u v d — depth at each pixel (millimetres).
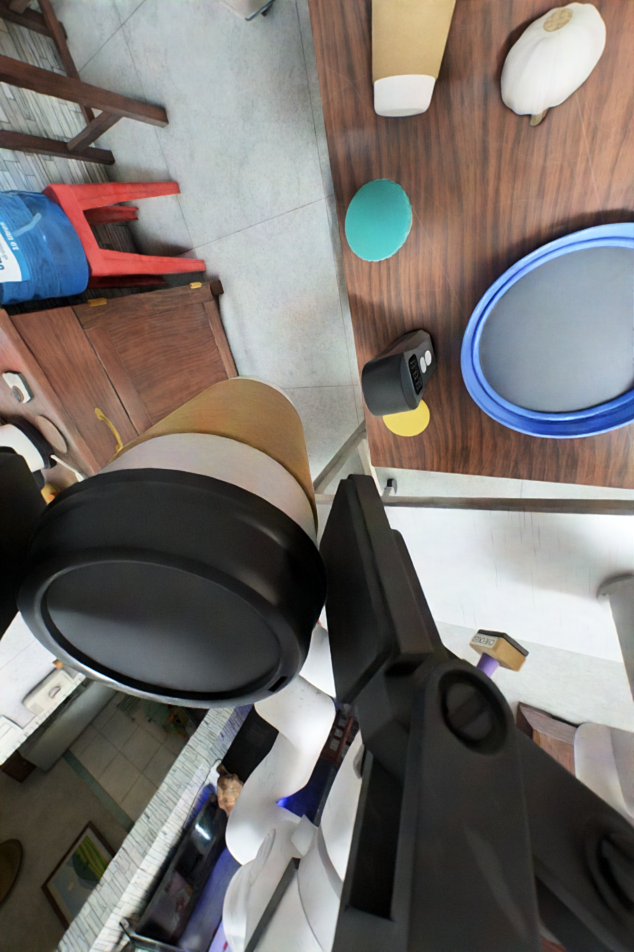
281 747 600
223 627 63
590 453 352
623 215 255
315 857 251
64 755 3457
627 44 217
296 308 1222
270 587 55
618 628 514
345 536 68
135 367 1026
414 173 301
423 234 322
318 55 290
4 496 61
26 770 3275
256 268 1215
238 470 67
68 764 3378
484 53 246
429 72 239
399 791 52
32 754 3228
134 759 3290
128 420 1013
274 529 60
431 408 410
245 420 88
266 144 991
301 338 1277
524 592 652
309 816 2349
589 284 281
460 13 242
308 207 1026
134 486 56
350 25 272
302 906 238
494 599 699
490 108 259
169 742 3355
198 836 1919
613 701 1485
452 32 248
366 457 1176
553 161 258
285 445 90
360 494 69
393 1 218
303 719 587
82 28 1068
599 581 564
